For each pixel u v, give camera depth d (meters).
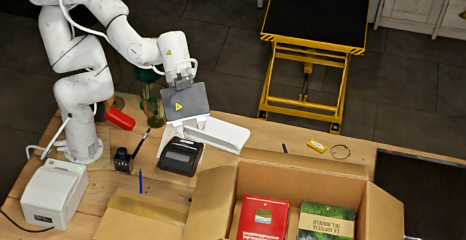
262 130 2.361
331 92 3.714
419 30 4.069
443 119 3.608
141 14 4.100
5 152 3.346
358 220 2.053
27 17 4.034
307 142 2.332
